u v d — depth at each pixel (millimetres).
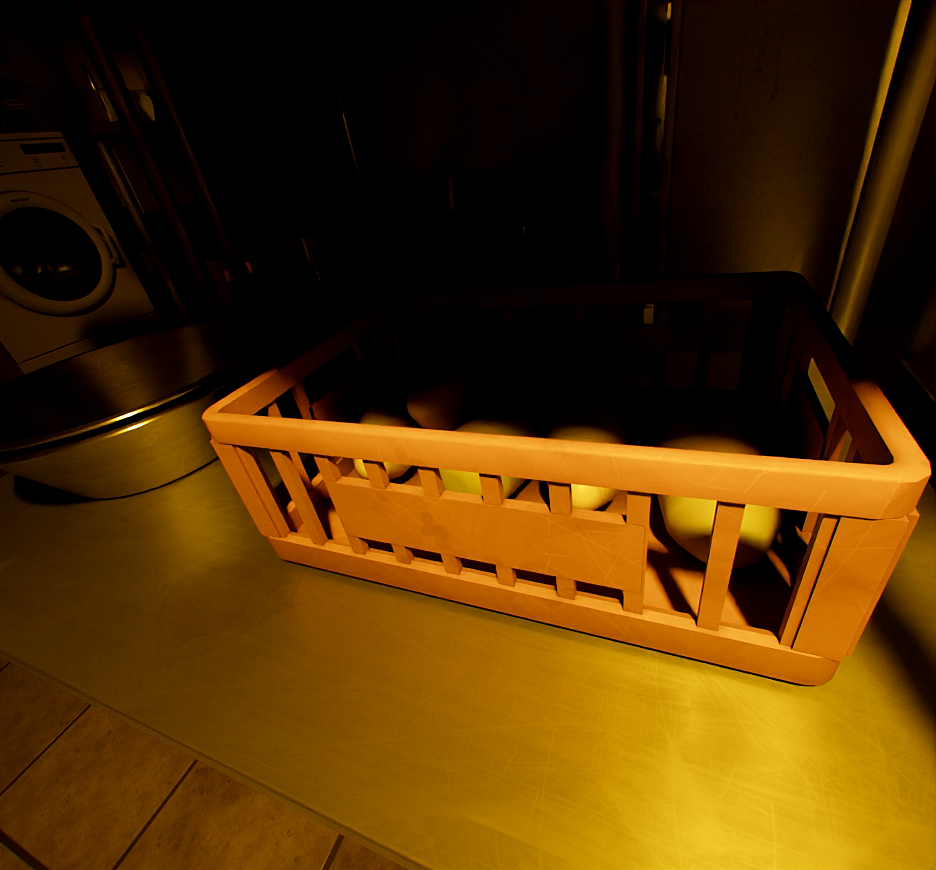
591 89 765
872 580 225
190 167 924
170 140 2108
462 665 333
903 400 602
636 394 555
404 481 512
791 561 347
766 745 263
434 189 1427
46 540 550
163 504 575
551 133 821
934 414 504
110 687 364
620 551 277
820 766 251
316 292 2526
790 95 579
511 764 275
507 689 313
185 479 619
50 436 471
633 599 297
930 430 791
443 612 374
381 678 335
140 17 796
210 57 982
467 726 297
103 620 426
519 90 802
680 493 237
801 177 618
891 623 310
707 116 620
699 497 234
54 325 1833
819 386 566
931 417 510
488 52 787
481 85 818
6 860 466
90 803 499
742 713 279
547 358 574
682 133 639
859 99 559
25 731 583
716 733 272
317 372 879
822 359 315
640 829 241
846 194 611
